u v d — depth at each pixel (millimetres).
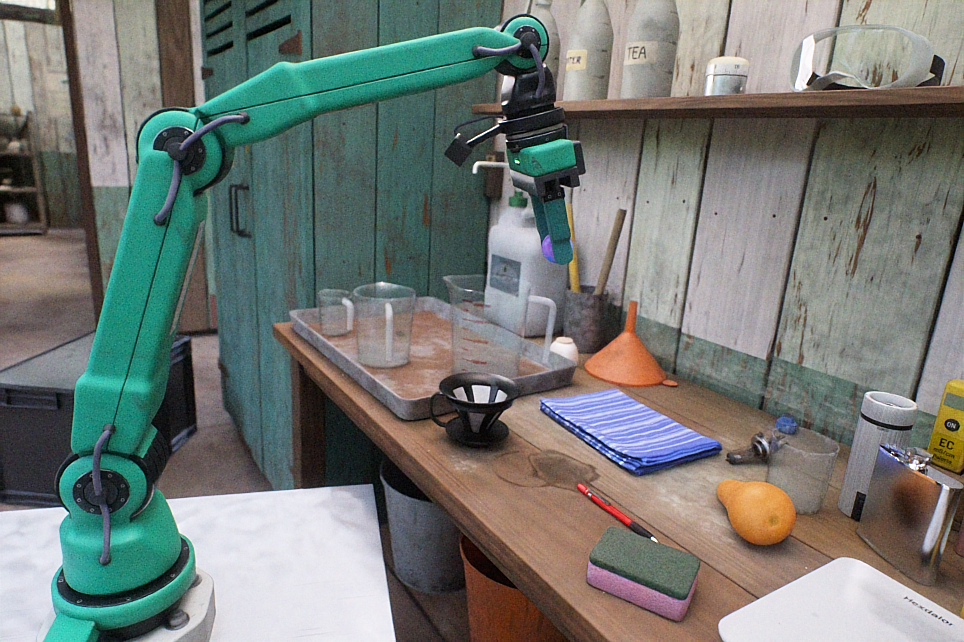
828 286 947
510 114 632
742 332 1078
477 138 652
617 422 934
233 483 2194
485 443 828
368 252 1502
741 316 1077
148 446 633
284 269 1583
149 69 3215
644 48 1024
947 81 796
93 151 3170
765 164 1013
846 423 945
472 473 786
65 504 595
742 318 1075
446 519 1314
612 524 696
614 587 580
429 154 1527
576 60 1154
